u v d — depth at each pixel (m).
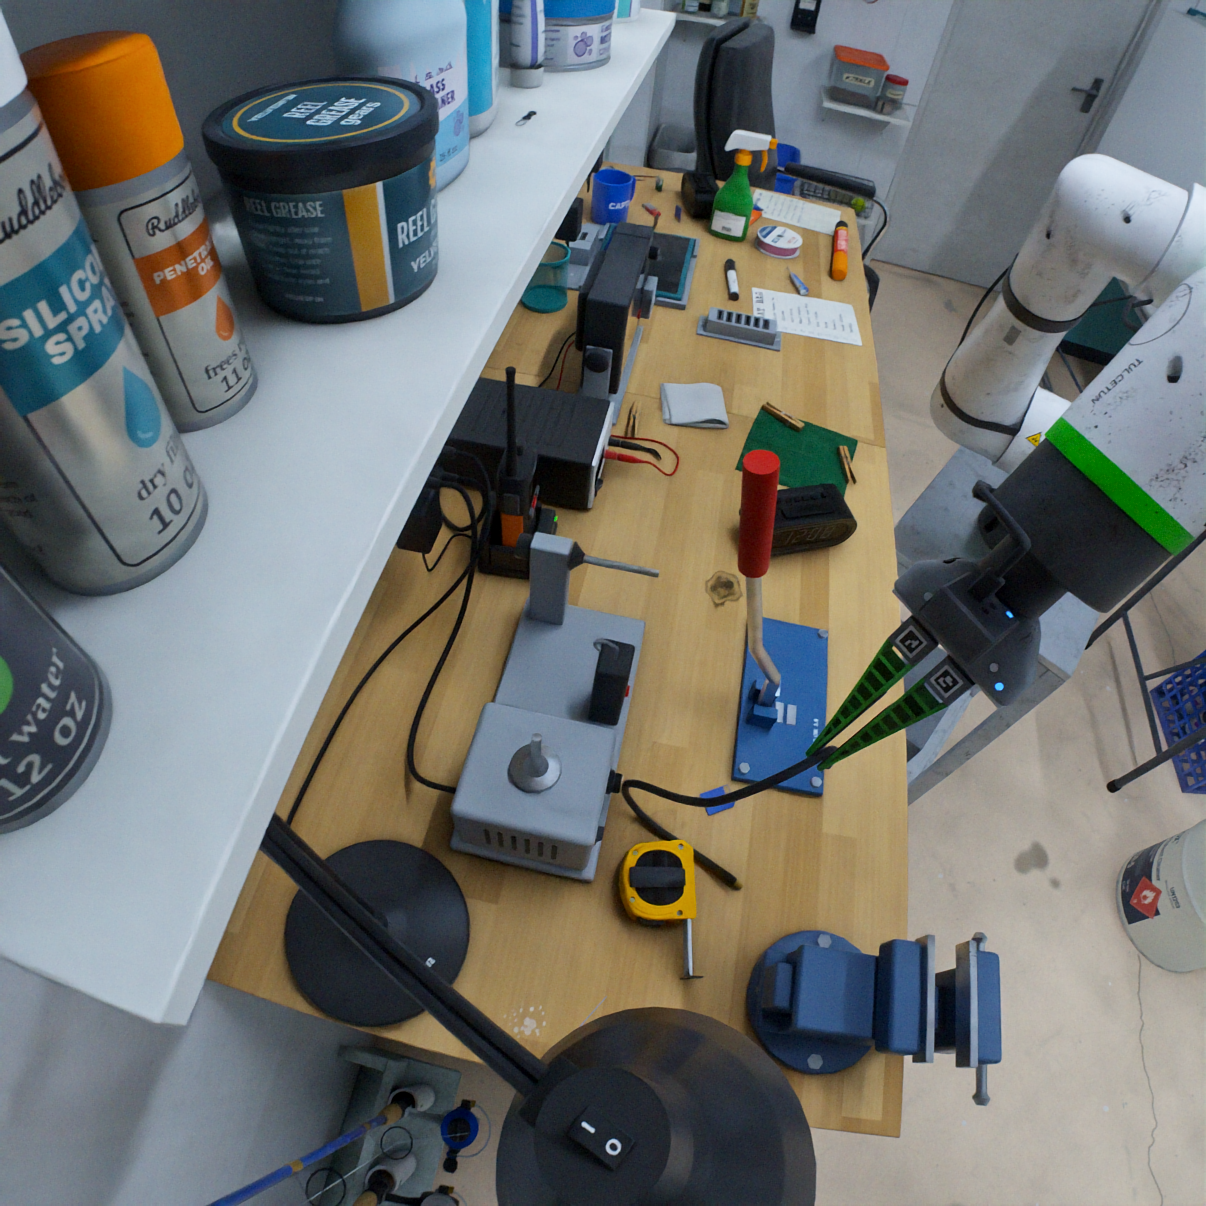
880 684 0.485
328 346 0.308
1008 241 3.003
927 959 0.513
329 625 0.223
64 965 0.156
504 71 0.566
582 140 0.472
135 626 0.217
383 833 0.666
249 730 0.200
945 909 1.501
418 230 0.306
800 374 1.144
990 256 3.085
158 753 0.193
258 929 0.601
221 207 0.388
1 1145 0.337
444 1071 1.201
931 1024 0.483
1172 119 1.689
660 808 0.702
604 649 0.662
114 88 0.171
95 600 0.221
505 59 0.567
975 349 0.854
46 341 0.156
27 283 0.145
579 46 0.560
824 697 0.779
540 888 0.648
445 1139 0.871
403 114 0.274
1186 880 1.311
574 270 1.274
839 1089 0.554
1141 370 0.319
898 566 1.079
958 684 0.431
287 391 0.288
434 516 0.740
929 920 1.486
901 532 1.087
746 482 0.496
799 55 2.543
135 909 0.167
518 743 0.612
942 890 1.528
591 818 0.577
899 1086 0.556
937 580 0.430
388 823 0.672
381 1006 0.560
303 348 0.307
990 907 1.506
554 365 1.080
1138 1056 1.302
